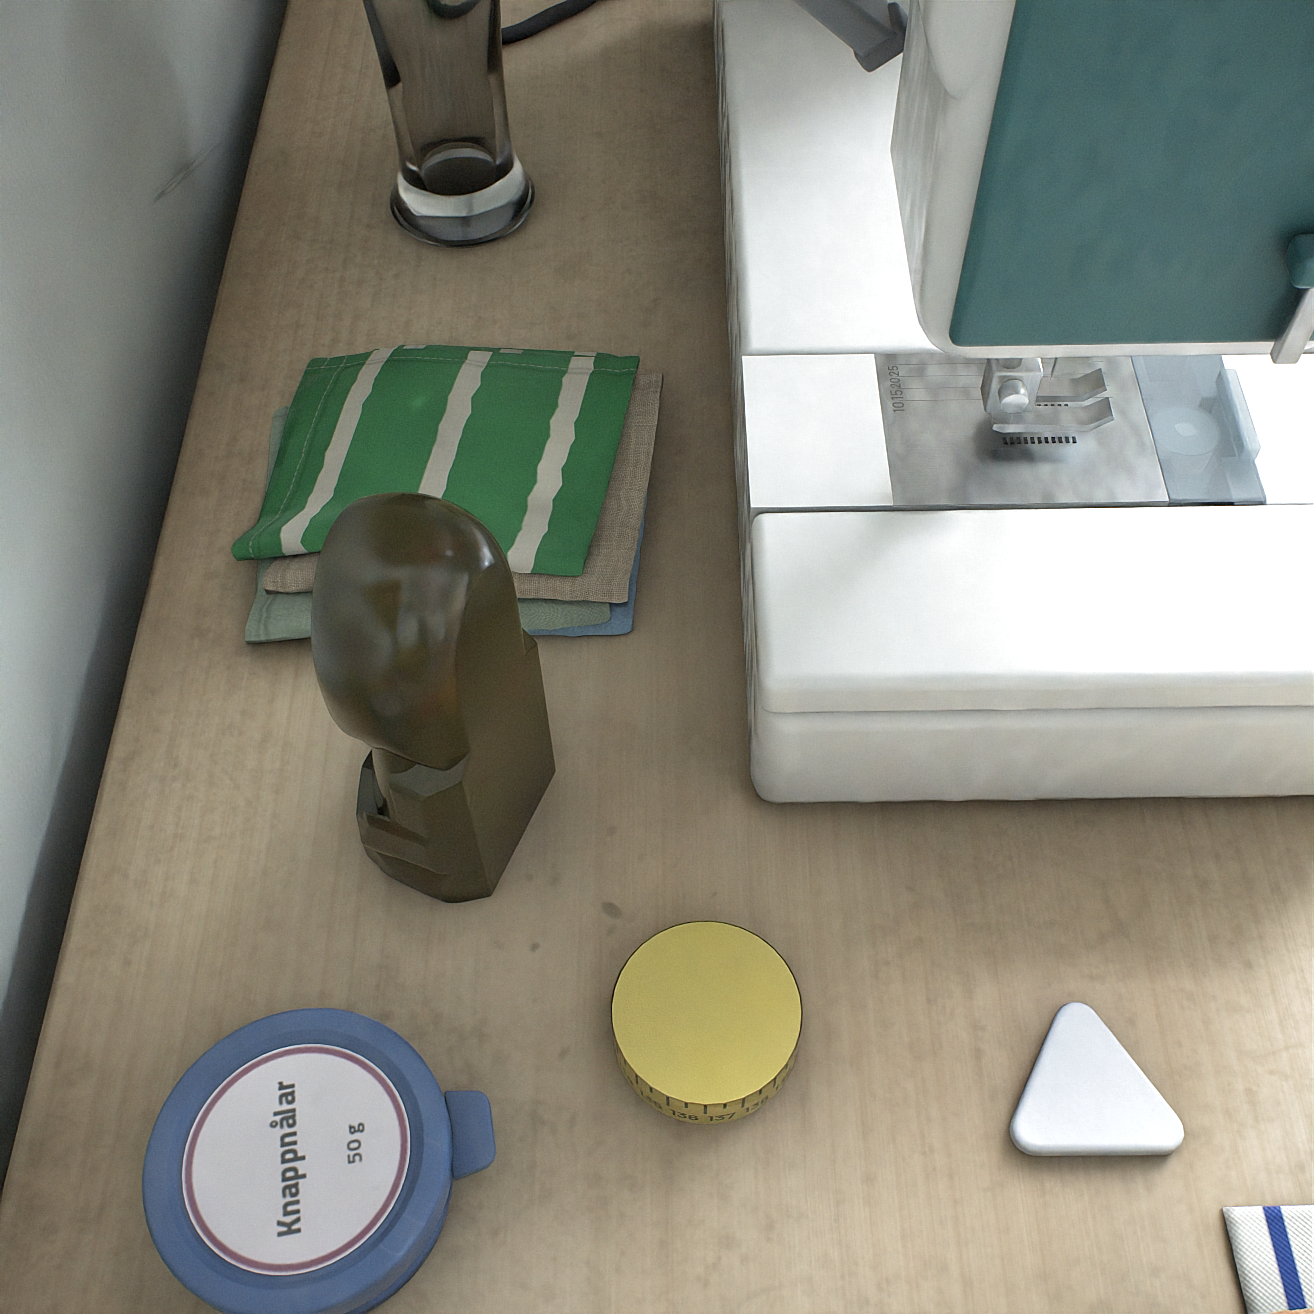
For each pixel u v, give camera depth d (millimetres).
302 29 664
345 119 626
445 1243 365
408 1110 355
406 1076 358
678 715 452
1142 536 398
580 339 548
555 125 622
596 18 666
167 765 445
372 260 574
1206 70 271
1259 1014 396
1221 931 409
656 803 435
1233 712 388
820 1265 361
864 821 431
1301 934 409
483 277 568
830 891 418
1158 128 281
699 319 553
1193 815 430
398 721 340
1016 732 392
